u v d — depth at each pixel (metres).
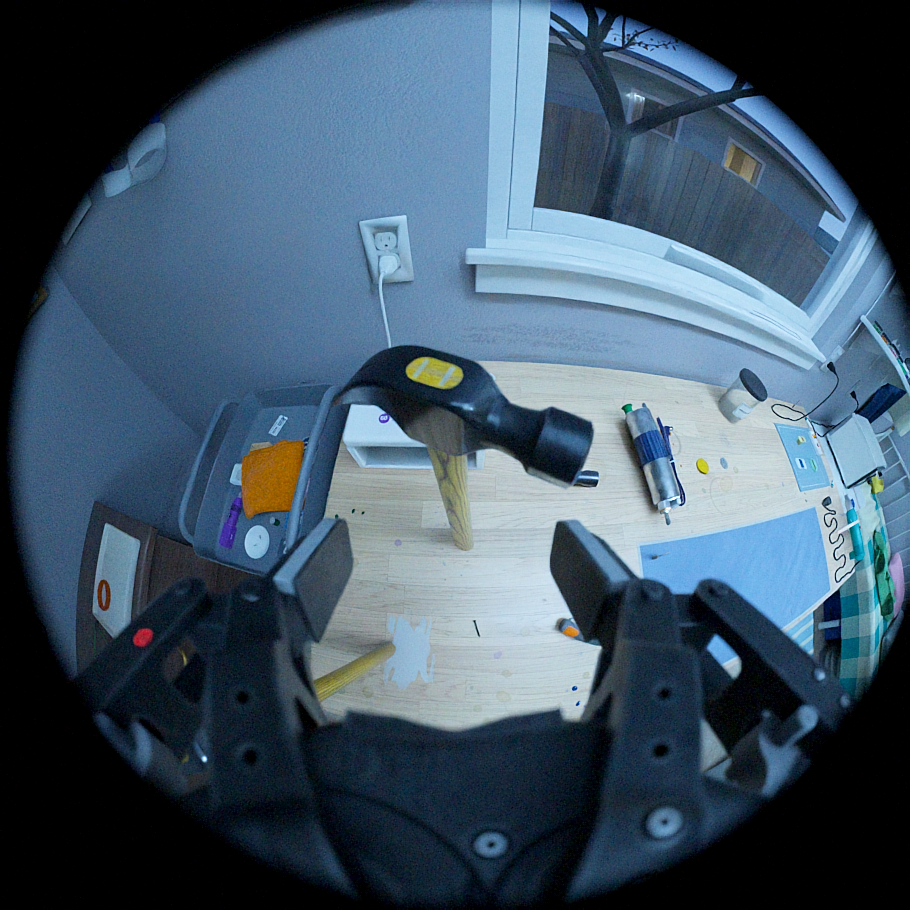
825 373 0.406
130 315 0.303
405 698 0.282
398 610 0.344
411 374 0.101
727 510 0.400
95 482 0.328
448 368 0.102
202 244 0.257
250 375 0.575
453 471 0.156
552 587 0.359
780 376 0.485
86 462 0.295
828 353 0.343
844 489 0.447
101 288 0.194
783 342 0.375
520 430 0.100
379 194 0.272
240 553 0.461
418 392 0.096
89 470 0.306
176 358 0.470
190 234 0.229
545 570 0.371
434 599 0.353
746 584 0.325
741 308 0.350
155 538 0.318
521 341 0.526
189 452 0.773
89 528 0.274
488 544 0.391
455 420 0.099
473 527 0.403
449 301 0.448
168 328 0.384
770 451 0.463
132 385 0.467
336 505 0.415
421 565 0.376
